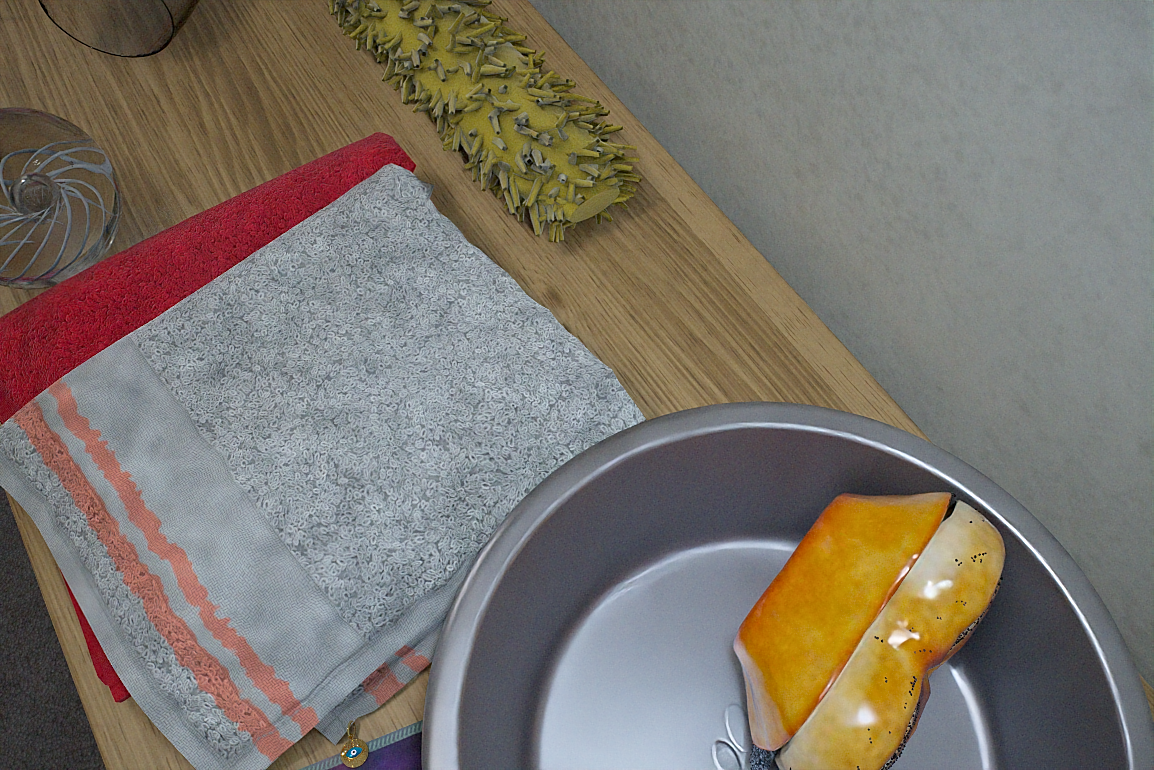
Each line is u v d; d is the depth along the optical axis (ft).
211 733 1.077
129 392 1.179
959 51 1.042
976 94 1.051
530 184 1.439
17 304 1.453
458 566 1.149
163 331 1.214
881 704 0.894
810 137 1.353
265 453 1.146
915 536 0.959
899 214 1.265
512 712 1.071
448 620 0.992
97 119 1.646
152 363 1.196
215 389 1.190
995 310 1.191
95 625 1.100
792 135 1.388
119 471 1.135
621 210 1.539
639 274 1.476
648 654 1.161
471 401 1.180
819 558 0.994
